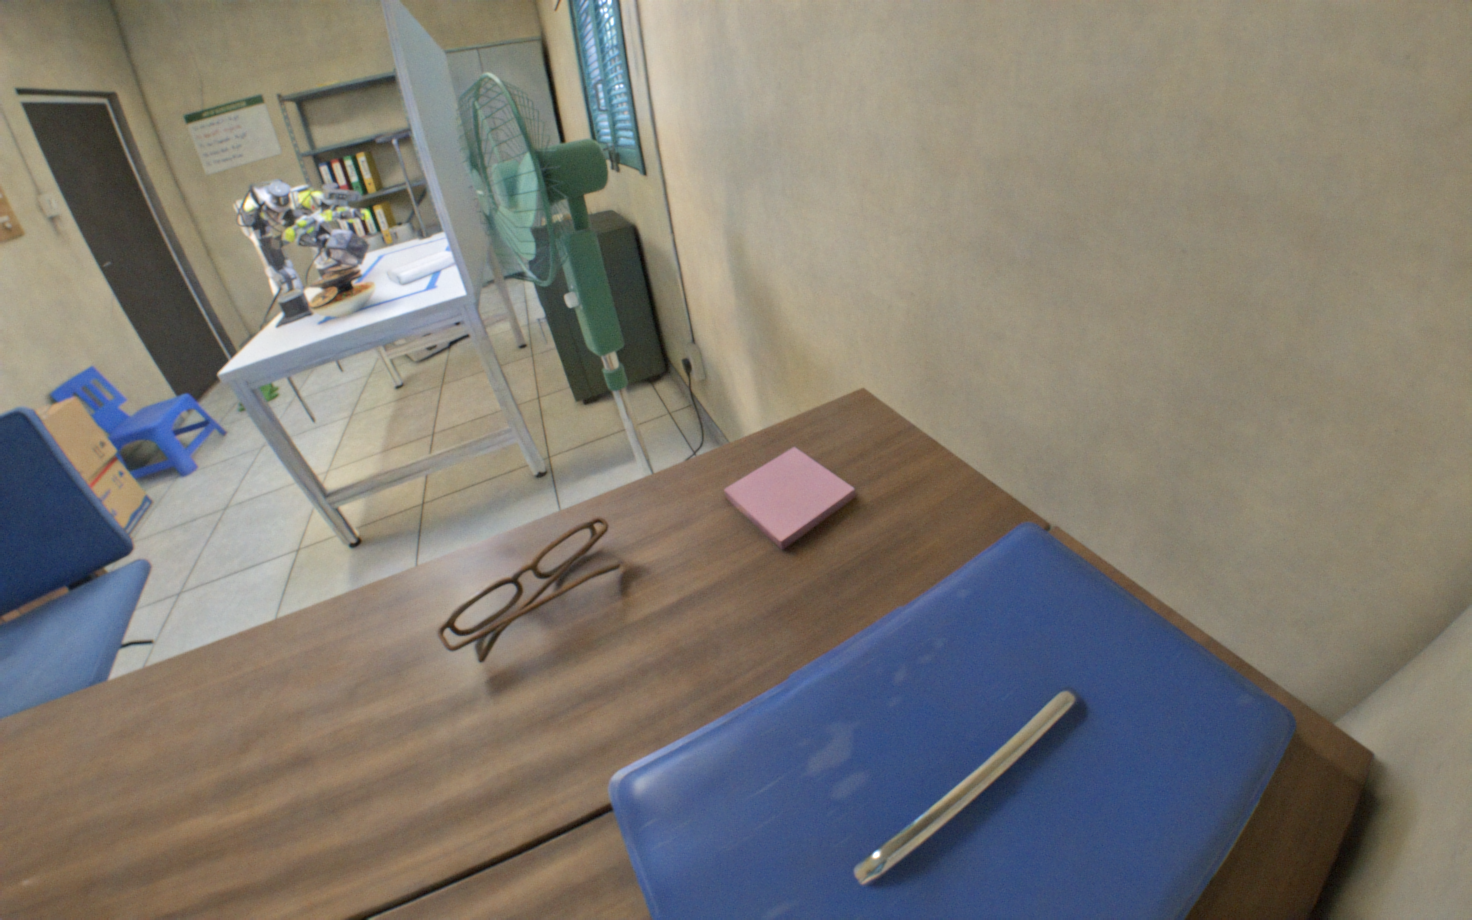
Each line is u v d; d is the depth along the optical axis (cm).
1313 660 28.3
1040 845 13.0
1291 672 30.0
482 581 32.3
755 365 115.5
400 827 17.5
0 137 97.2
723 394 150.6
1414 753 15.7
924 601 22.7
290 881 13.8
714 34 80.1
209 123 224.5
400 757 20.6
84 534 60.0
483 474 165.6
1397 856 11.8
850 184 61.6
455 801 19.2
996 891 12.0
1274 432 28.5
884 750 16.6
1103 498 43.2
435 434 187.6
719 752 16.6
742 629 29.8
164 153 211.5
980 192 44.8
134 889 10.6
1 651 40.8
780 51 64.7
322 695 22.9
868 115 54.2
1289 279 25.4
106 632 52.5
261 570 118.4
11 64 99.2
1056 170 37.3
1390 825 13.7
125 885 10.5
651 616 30.5
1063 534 34.8
